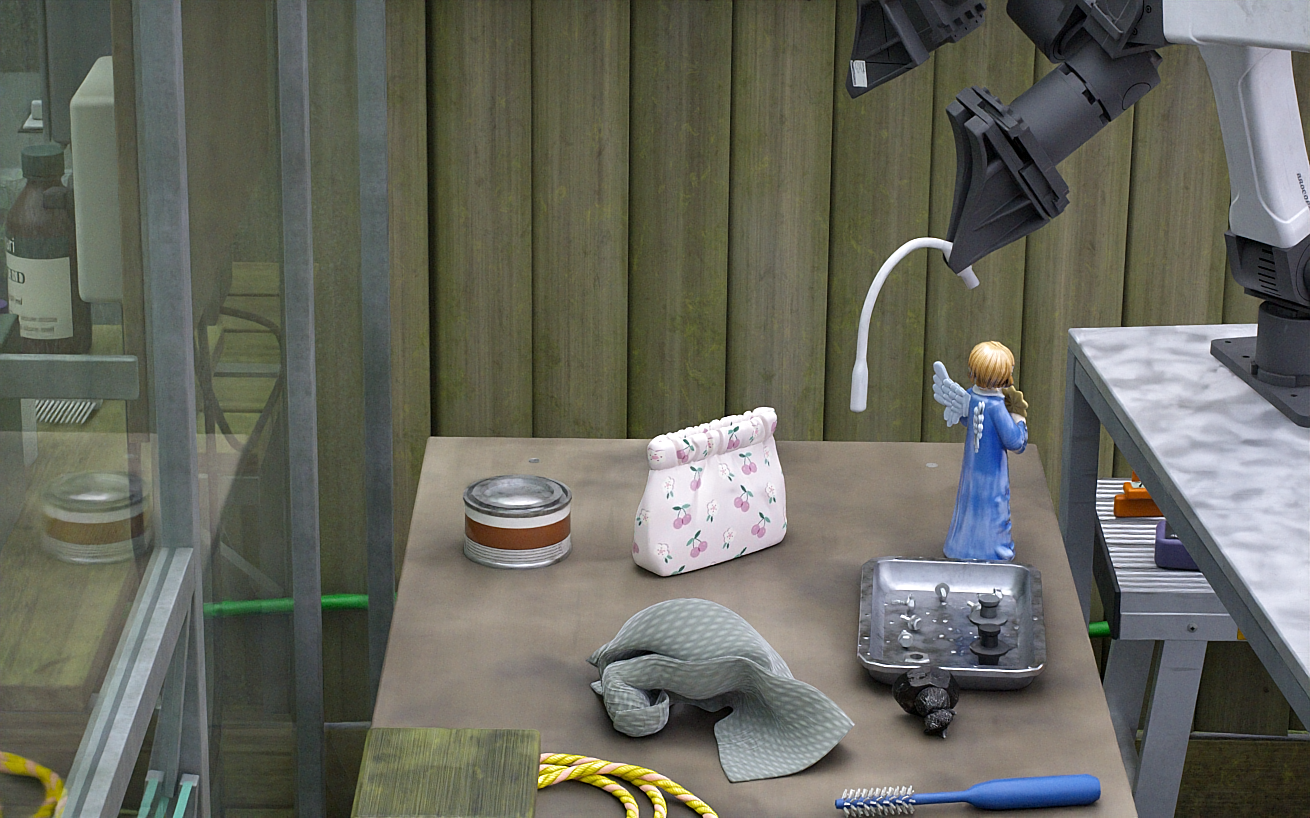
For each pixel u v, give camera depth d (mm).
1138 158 3565
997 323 3617
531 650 2462
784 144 3557
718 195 3571
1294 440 2808
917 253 3591
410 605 2536
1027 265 3606
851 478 2788
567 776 2255
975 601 2548
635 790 2254
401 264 3599
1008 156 2551
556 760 2284
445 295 3618
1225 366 2978
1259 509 2665
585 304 3616
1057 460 3673
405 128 3549
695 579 2588
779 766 2285
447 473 2789
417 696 2387
